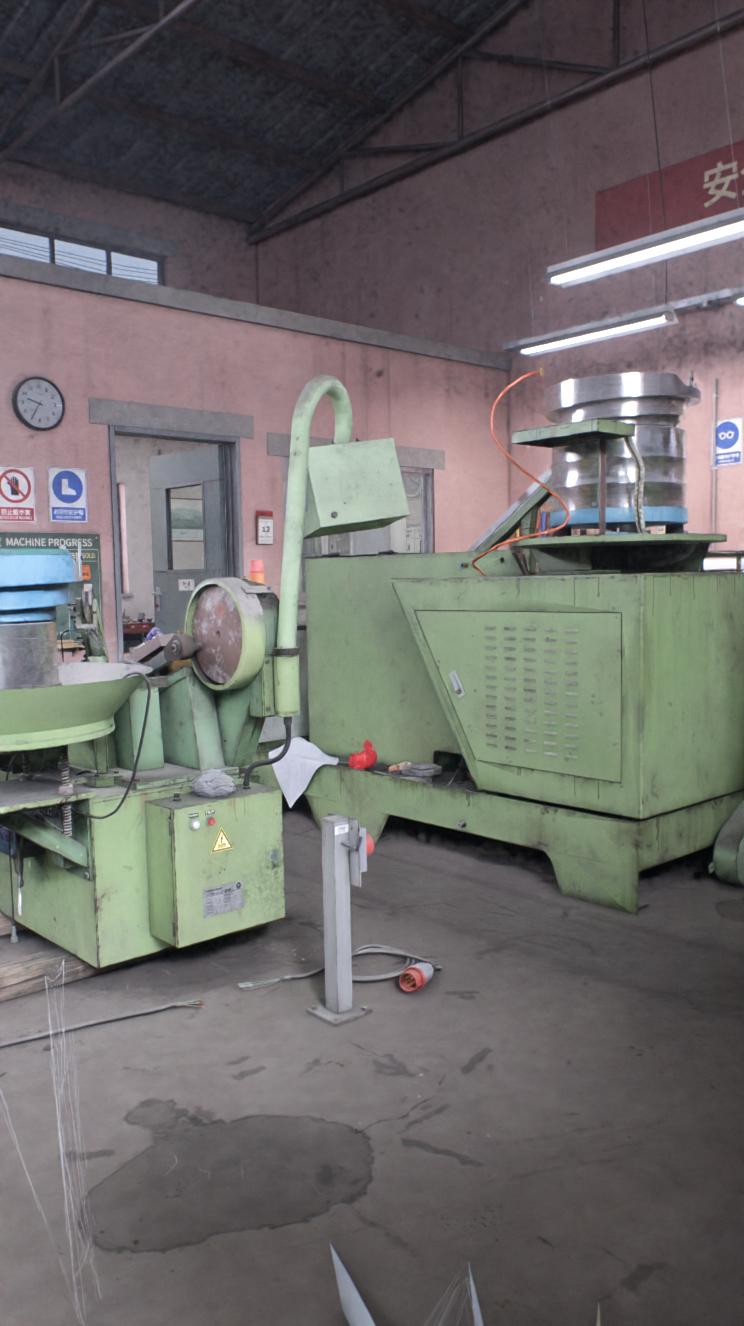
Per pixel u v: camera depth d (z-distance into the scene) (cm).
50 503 587.3
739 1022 245.1
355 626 461.5
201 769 288.1
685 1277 156.6
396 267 936.3
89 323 597.7
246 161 982.6
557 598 342.2
